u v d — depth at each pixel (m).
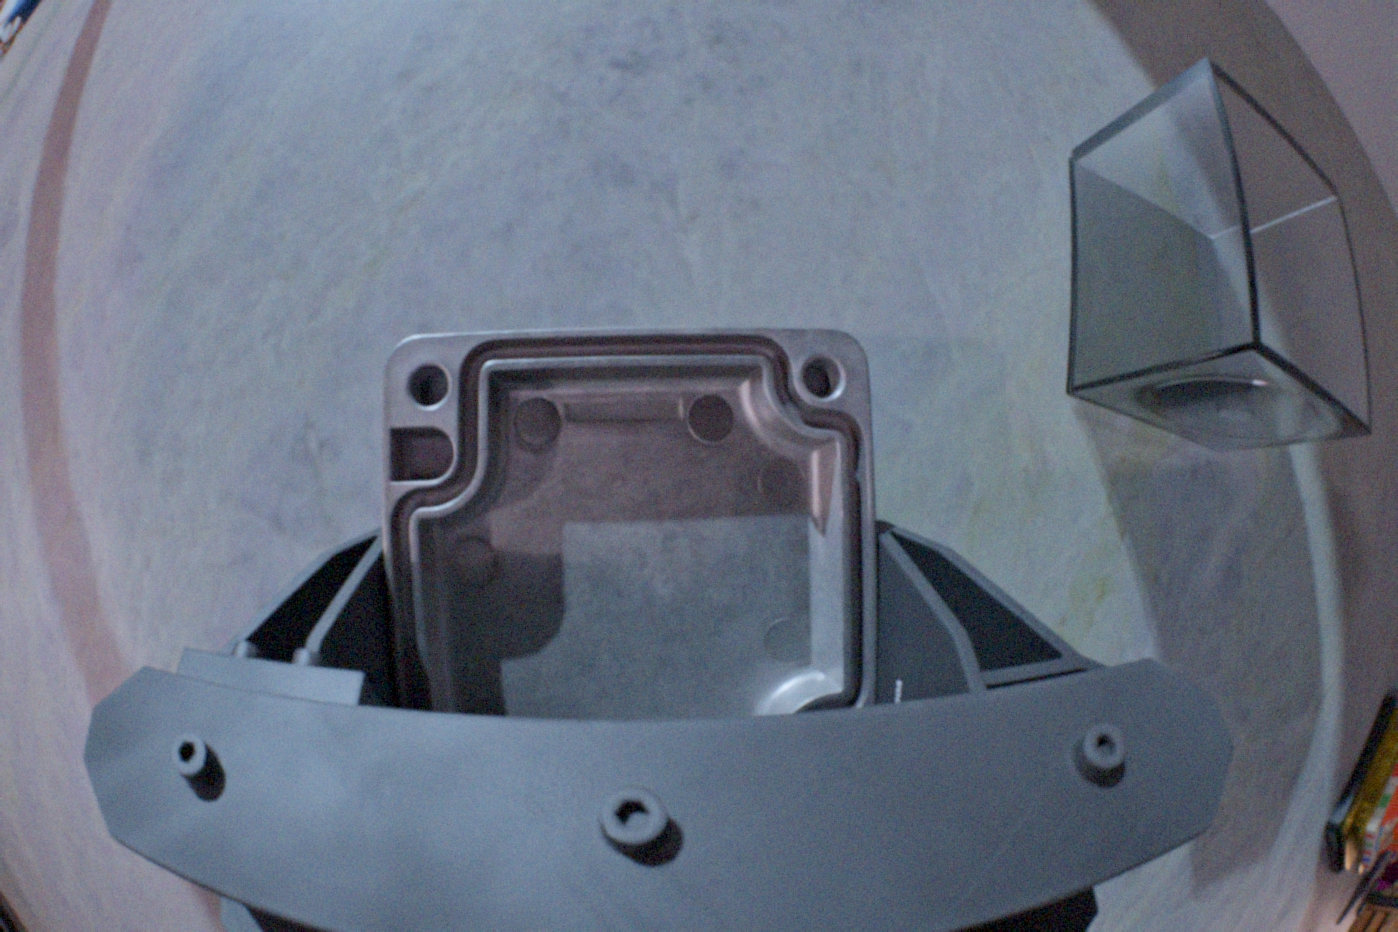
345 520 0.148
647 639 0.118
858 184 0.171
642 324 0.161
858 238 0.170
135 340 0.138
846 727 0.052
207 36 0.143
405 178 0.153
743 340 0.117
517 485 0.116
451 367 0.107
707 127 0.166
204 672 0.052
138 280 0.139
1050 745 0.050
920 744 0.051
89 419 0.134
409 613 0.107
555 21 0.161
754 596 0.121
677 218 0.163
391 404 0.105
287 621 0.095
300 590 0.096
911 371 0.170
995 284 0.175
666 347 0.116
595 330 0.110
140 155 0.138
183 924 0.125
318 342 0.149
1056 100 0.185
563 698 0.115
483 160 0.157
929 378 0.171
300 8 0.149
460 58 0.157
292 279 0.148
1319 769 0.202
